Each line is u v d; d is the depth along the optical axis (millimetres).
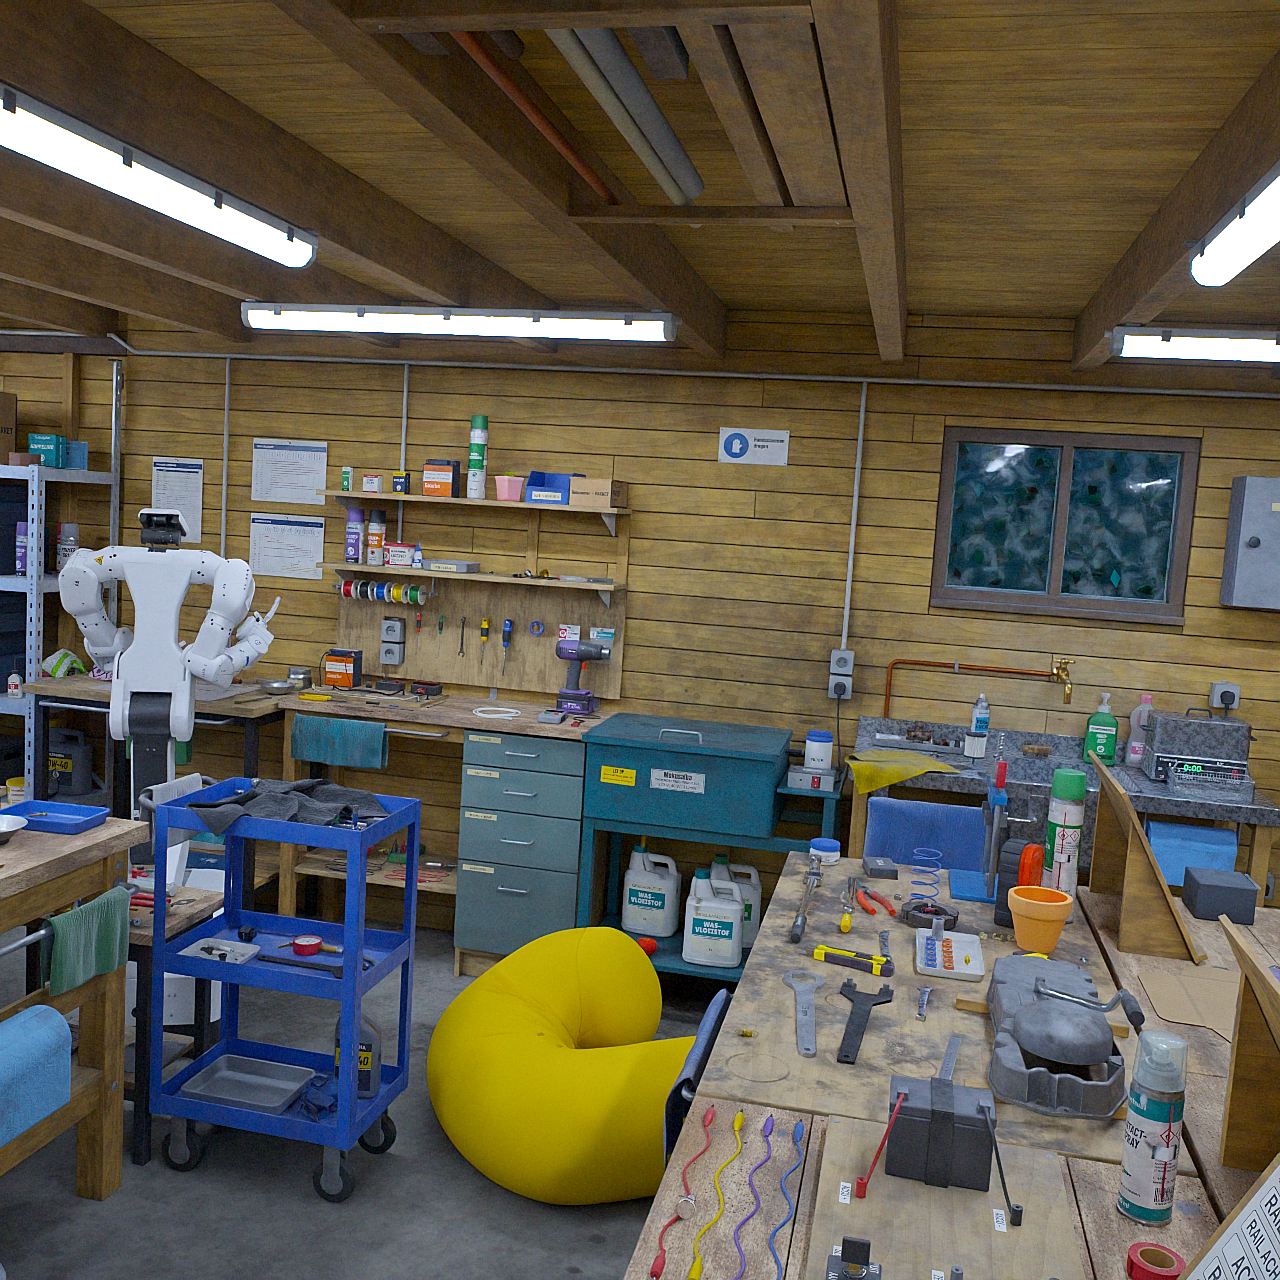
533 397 4305
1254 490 3647
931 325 3969
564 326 3284
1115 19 1641
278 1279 2460
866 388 4011
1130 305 2804
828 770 3746
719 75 1549
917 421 4003
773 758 3649
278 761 4642
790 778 3703
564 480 4261
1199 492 3829
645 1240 1209
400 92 1620
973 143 2204
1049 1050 1549
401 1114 3156
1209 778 3595
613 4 1316
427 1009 3819
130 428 4653
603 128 2256
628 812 3780
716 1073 1584
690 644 4235
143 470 4656
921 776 3547
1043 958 1913
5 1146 2380
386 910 4577
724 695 4222
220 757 4683
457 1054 2925
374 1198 2768
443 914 4526
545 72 1983
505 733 4327
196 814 2692
